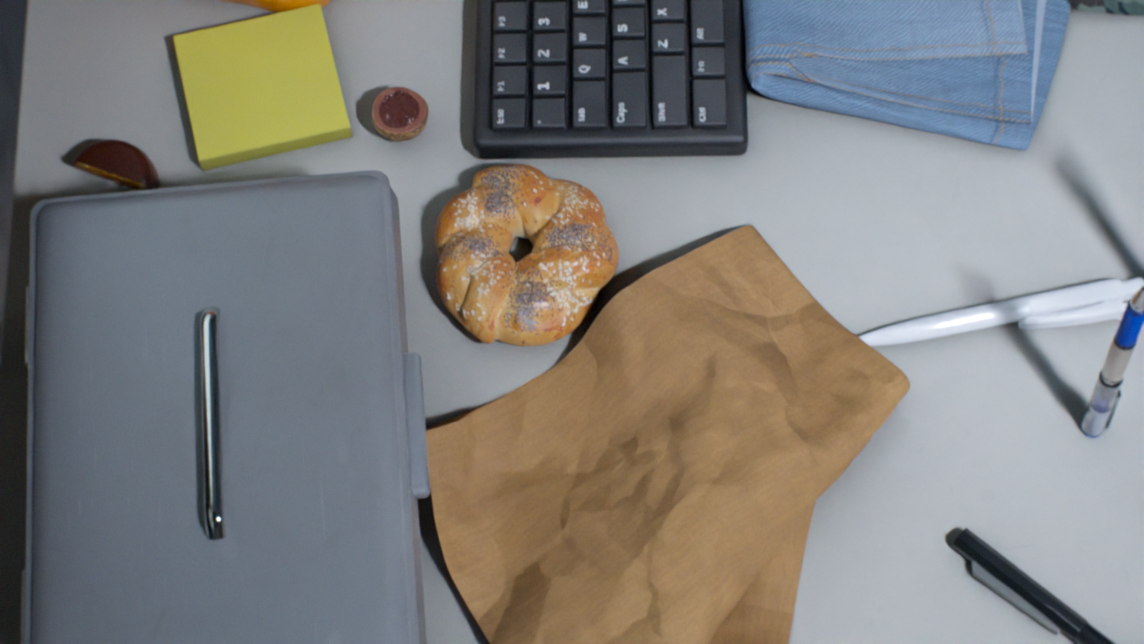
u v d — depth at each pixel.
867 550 1.132
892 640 1.113
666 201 1.217
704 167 1.225
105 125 1.246
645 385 1.147
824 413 1.143
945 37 1.243
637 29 1.237
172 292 1.109
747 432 1.123
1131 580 1.122
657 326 1.151
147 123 1.246
